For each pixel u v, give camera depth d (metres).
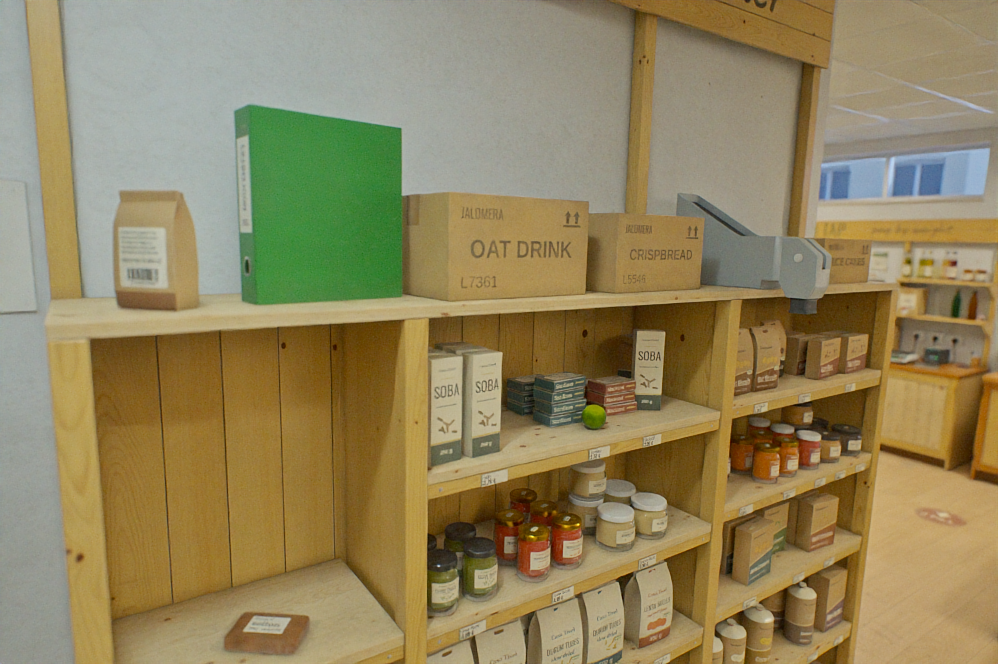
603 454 1.383
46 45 1.005
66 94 1.066
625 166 1.814
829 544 2.090
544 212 1.261
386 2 1.354
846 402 2.190
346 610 1.220
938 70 3.556
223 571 1.280
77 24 1.061
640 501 1.572
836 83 3.886
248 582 1.312
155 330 0.850
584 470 1.552
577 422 1.471
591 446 1.358
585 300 1.284
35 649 1.153
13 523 1.108
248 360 1.250
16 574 1.121
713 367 1.614
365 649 1.110
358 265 1.140
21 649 1.141
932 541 3.851
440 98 1.456
